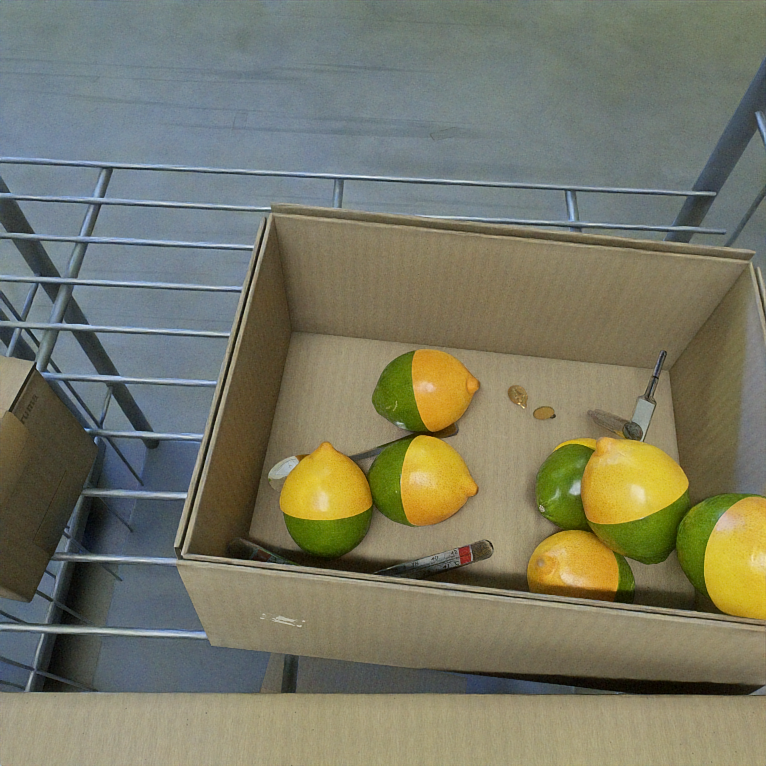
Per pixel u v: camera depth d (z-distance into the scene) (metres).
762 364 0.390
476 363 0.527
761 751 0.319
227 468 0.379
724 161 0.613
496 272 0.451
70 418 0.437
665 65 2.047
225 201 1.717
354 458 0.476
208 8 2.119
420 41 2.068
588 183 1.788
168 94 1.912
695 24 2.156
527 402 0.511
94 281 0.561
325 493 0.407
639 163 1.832
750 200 1.776
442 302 0.485
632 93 1.977
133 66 1.968
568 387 0.519
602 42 2.094
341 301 0.496
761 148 1.877
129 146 1.804
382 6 2.152
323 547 0.414
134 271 1.598
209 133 1.839
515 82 1.985
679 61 2.059
